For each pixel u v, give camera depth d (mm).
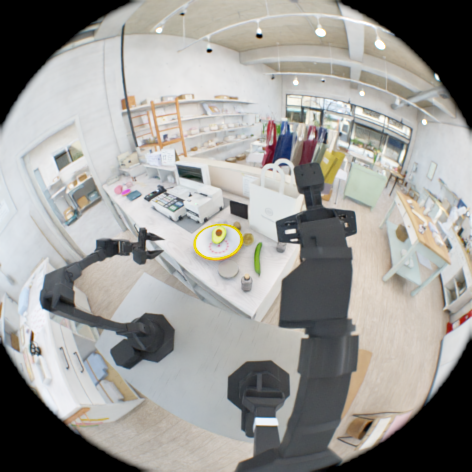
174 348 423
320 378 66
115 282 1510
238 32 1217
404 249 1261
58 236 1211
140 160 1665
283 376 334
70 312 145
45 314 376
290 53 1781
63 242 1304
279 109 5406
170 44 1166
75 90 524
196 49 1601
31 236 781
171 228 798
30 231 756
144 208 984
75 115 772
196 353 415
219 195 833
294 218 260
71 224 2653
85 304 1094
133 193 1202
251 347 430
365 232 1939
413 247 855
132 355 342
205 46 1648
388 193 3060
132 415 420
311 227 150
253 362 383
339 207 2457
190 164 876
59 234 1233
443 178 1096
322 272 114
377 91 2260
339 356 71
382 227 1931
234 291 524
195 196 823
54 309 117
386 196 2902
